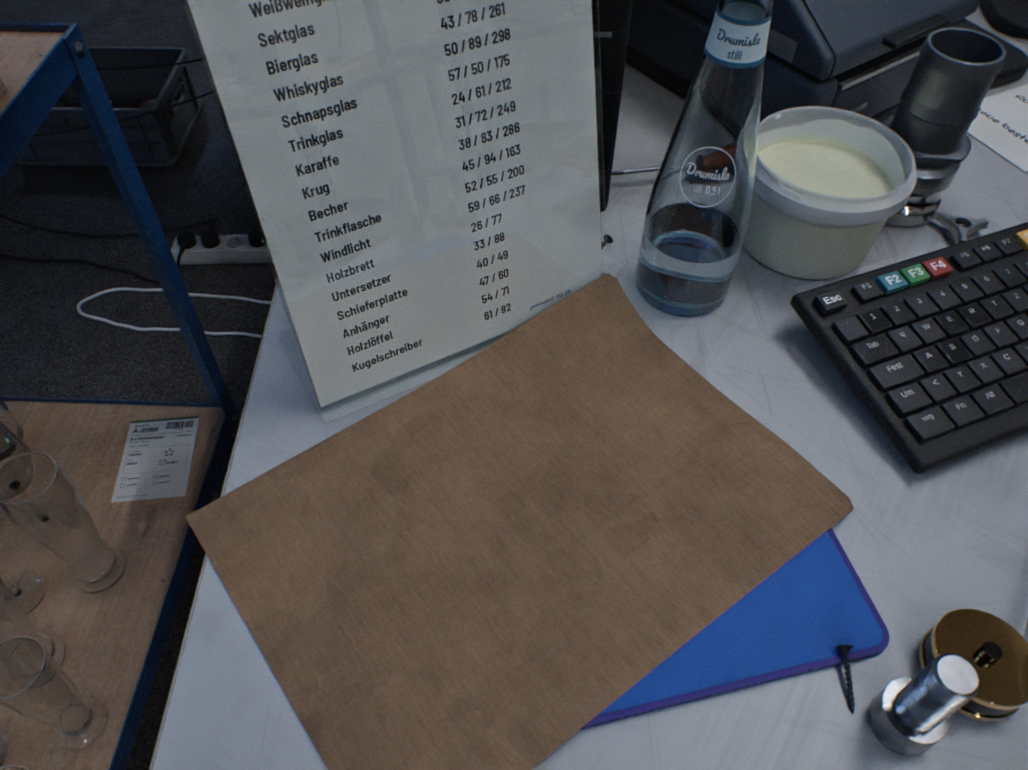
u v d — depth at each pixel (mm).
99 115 868
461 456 488
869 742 387
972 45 570
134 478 1208
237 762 377
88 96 848
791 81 636
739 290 586
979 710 386
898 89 694
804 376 534
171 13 2593
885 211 538
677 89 743
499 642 410
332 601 426
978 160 693
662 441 495
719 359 543
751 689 402
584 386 525
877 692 402
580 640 411
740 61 440
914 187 605
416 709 388
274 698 396
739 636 415
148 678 1033
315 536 452
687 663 406
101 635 1055
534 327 542
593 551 444
